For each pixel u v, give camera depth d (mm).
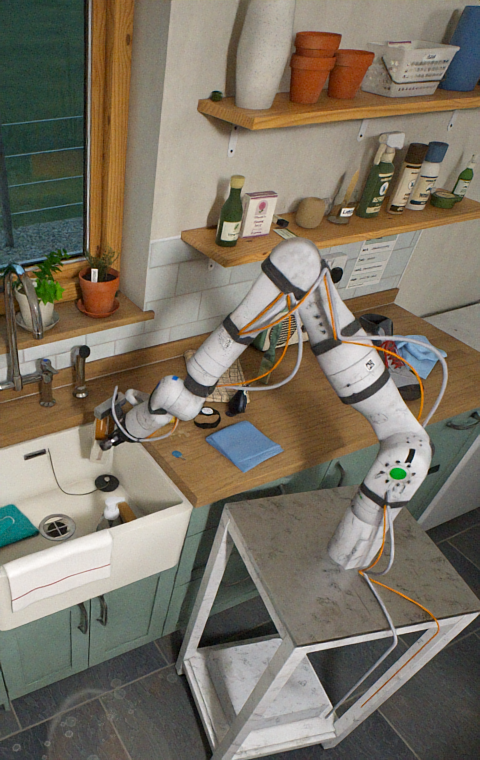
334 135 1449
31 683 1786
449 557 2352
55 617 1552
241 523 1277
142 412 1173
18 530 1604
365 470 1727
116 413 1294
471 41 1266
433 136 1585
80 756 1807
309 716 1714
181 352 1769
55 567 1300
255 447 1454
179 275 1572
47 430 1562
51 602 1418
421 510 2196
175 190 1378
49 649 1679
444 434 1791
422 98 1273
